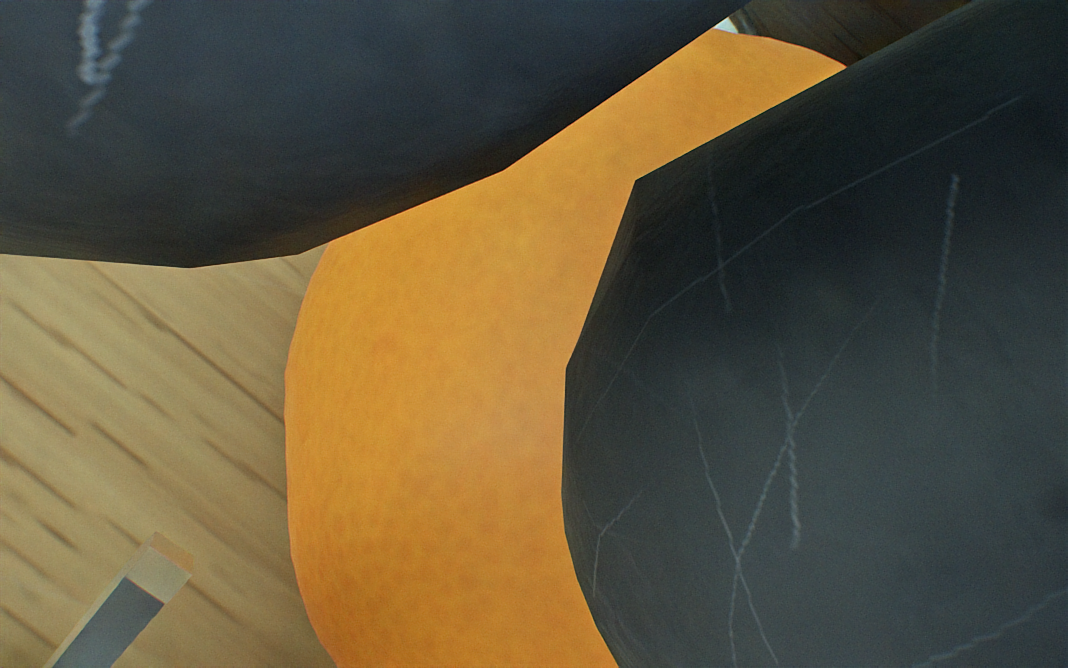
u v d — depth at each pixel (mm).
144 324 107
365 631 78
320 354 84
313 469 82
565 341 71
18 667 92
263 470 107
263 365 111
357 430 77
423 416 73
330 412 81
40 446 99
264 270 115
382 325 78
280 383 111
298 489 85
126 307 107
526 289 73
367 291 80
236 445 107
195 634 99
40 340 102
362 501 76
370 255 81
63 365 102
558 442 69
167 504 102
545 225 74
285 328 113
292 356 90
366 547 76
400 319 77
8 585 94
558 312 72
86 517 98
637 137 77
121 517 100
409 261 78
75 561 97
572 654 72
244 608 101
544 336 71
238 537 104
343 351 81
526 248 74
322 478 80
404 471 73
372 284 80
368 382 77
